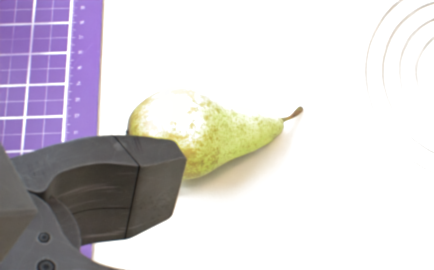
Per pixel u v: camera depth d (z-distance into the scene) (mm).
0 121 667
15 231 382
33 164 494
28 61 692
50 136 662
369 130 670
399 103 681
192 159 611
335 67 696
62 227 491
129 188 527
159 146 526
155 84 687
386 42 704
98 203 534
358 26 714
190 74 691
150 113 612
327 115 676
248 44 705
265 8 721
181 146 606
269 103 680
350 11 720
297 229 633
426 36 710
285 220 636
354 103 681
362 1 725
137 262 620
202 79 689
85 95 678
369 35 708
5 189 377
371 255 625
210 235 630
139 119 614
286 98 682
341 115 676
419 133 670
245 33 709
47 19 710
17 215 374
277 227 634
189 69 693
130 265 619
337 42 706
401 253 625
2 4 716
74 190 515
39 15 712
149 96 627
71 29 706
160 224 634
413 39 709
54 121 668
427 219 638
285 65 696
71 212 531
